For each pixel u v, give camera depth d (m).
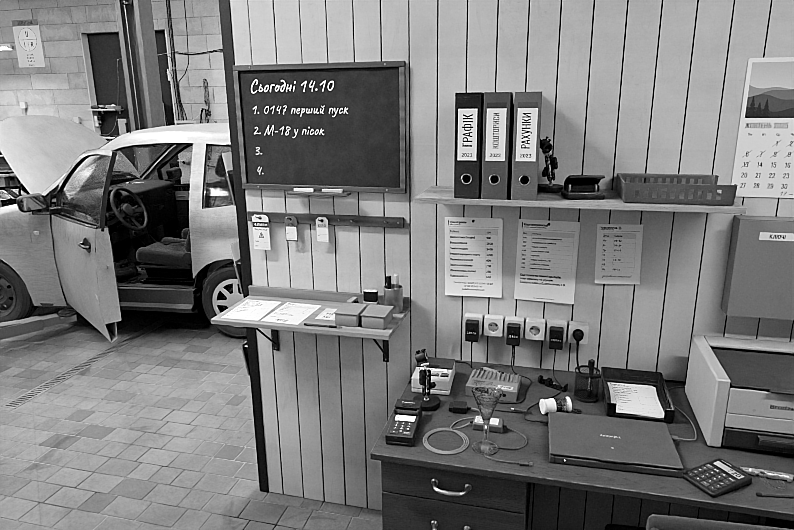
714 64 1.811
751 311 1.896
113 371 3.924
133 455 2.982
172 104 7.569
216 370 3.924
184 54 7.245
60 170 4.788
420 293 2.251
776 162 1.834
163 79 7.511
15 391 3.662
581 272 2.077
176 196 5.796
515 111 1.730
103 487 2.736
